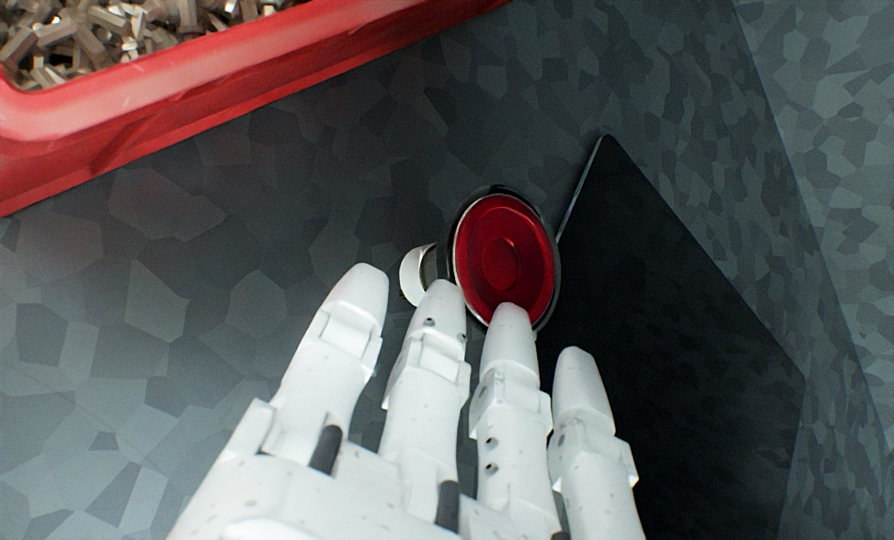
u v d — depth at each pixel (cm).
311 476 8.3
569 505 13.0
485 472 11.9
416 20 22.3
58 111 10.2
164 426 19.2
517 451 12.4
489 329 17.3
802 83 44.5
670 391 34.2
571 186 31.9
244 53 12.3
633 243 33.6
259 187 21.8
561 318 29.6
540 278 22.0
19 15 14.7
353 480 8.7
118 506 18.2
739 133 43.3
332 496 8.1
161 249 19.7
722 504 36.1
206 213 20.6
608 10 35.5
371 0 14.3
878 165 43.9
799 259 46.8
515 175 29.5
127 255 19.1
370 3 14.2
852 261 48.2
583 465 13.5
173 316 19.7
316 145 23.4
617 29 35.8
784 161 47.1
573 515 12.7
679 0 40.4
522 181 29.8
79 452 17.7
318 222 23.1
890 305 47.9
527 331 17.1
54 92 10.2
